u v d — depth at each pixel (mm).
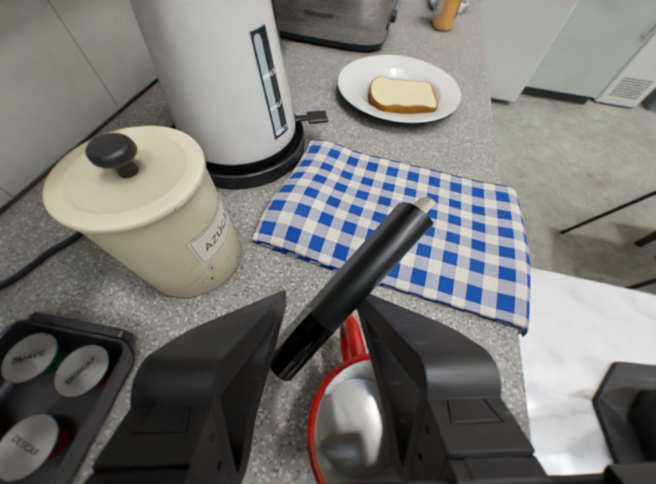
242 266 298
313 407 148
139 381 64
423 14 714
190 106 280
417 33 648
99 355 216
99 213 173
